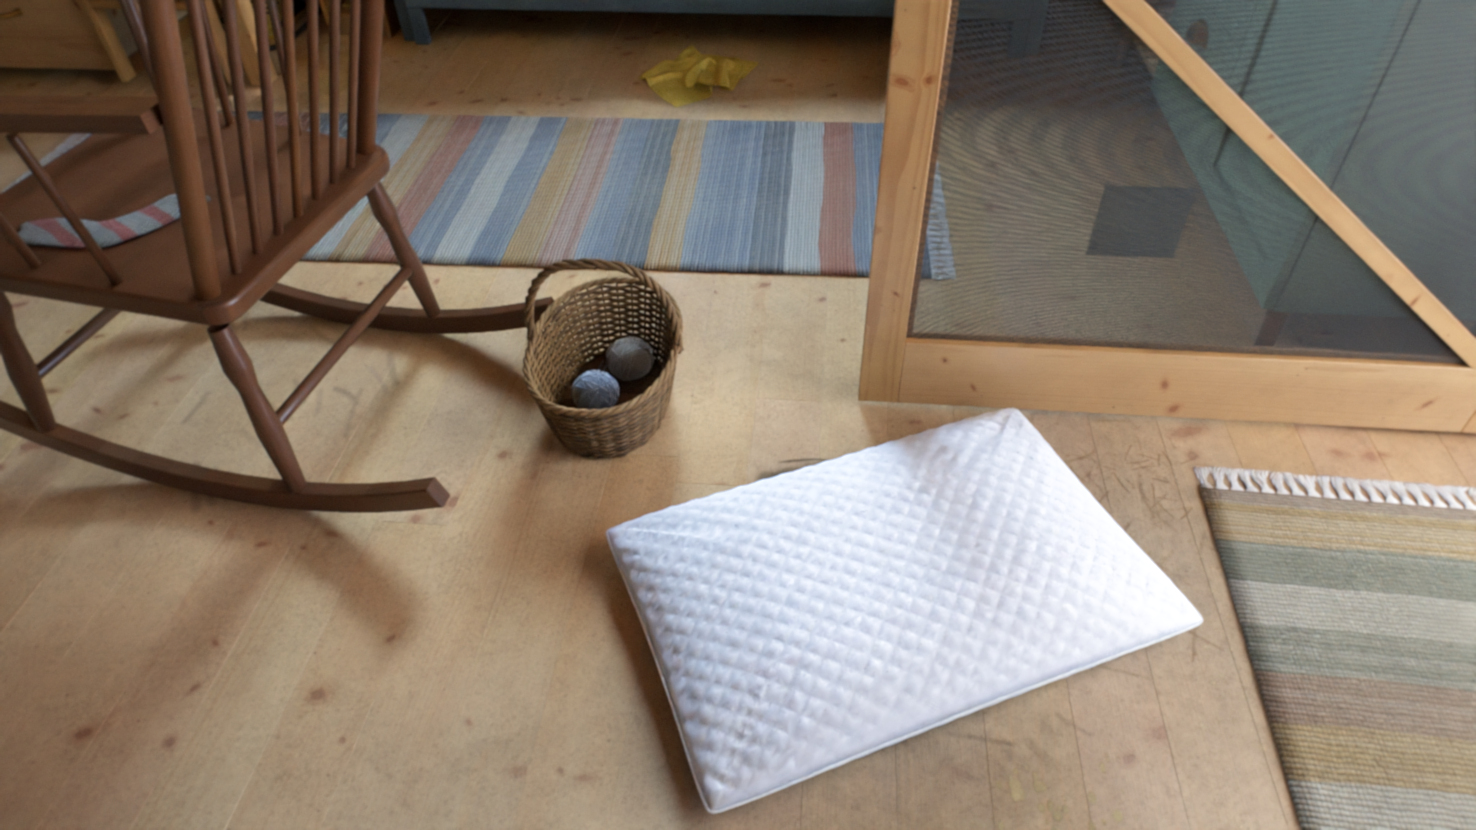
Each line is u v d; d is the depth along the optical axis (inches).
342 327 73.88
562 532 58.33
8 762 47.94
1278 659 50.74
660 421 64.31
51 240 52.21
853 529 52.18
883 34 114.51
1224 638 52.00
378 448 63.99
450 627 53.40
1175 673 50.47
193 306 49.19
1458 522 57.40
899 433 64.18
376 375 69.57
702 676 47.12
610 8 109.03
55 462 63.56
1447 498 59.04
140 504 60.64
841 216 84.06
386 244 82.01
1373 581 54.34
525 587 55.34
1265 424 64.20
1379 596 53.57
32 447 64.65
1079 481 60.68
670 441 63.99
